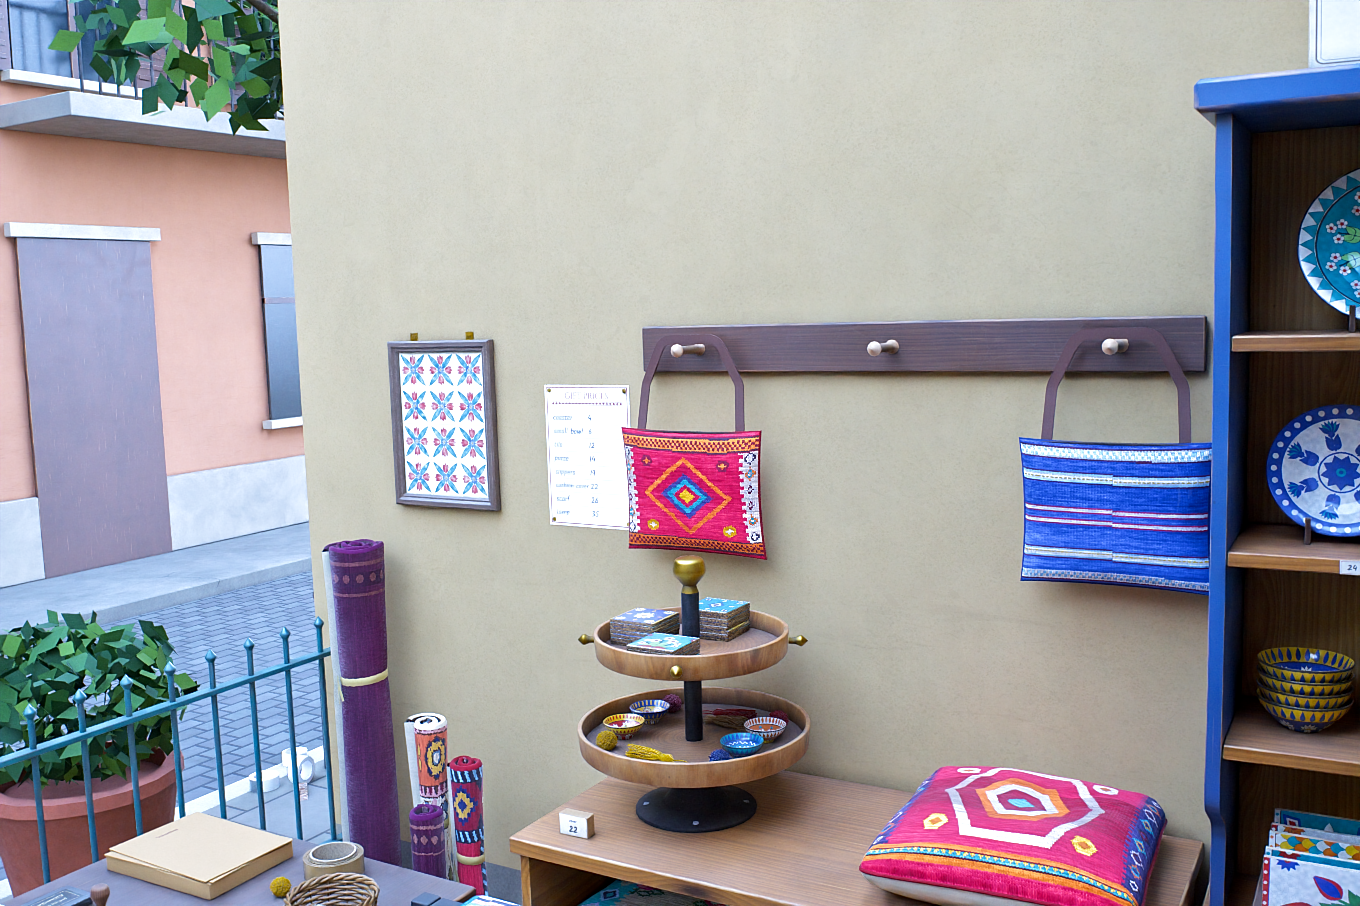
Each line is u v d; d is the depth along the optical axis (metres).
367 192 2.789
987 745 2.200
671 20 2.356
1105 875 1.709
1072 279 2.037
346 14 2.763
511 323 2.626
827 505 2.305
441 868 2.507
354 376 2.871
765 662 2.088
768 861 2.010
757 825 2.152
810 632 2.352
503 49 2.558
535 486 2.641
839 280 2.244
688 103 2.357
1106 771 2.098
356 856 2.226
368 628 2.762
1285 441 1.801
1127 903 1.675
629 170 2.439
